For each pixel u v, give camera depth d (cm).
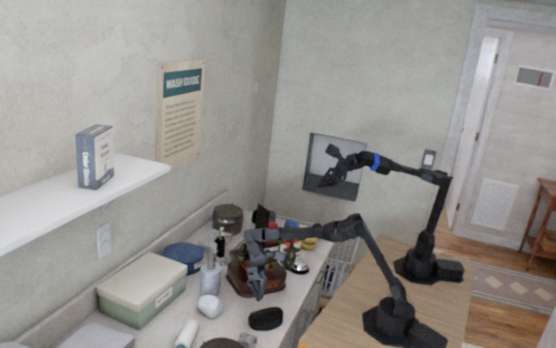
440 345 122.1
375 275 167.6
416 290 159.6
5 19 82.8
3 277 96.5
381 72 233.7
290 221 196.6
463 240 414.1
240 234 190.2
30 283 105.3
